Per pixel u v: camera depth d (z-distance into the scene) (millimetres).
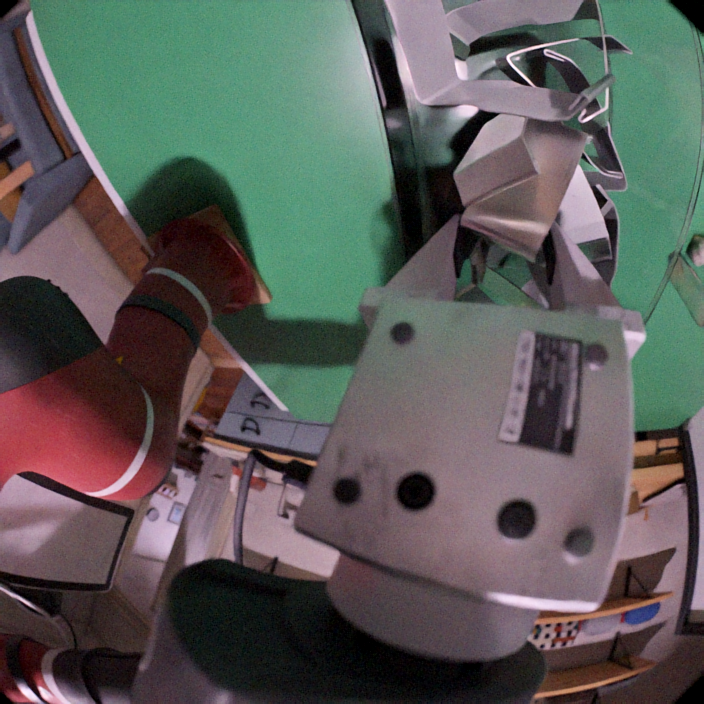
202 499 3091
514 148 78
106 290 1698
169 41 161
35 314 115
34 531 152
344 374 649
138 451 212
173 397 329
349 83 210
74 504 221
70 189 907
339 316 503
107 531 270
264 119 257
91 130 259
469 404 59
